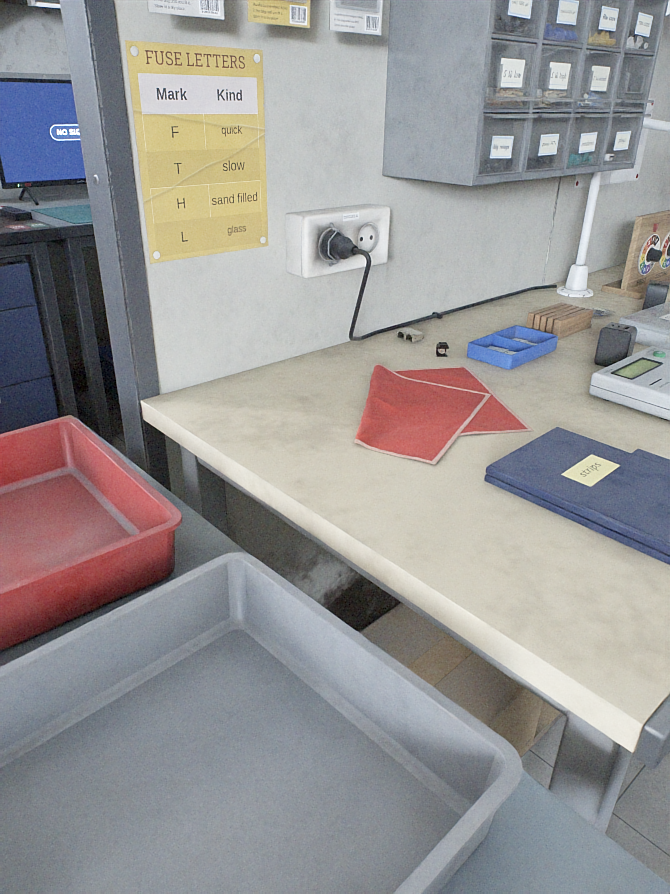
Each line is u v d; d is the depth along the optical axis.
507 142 0.860
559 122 0.949
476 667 0.961
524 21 0.835
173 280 0.786
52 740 0.424
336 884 0.348
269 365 0.921
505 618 0.475
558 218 1.299
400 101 0.883
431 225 1.058
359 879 0.351
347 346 0.997
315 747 0.422
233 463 0.680
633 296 1.267
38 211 2.103
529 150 0.995
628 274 1.262
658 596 0.499
